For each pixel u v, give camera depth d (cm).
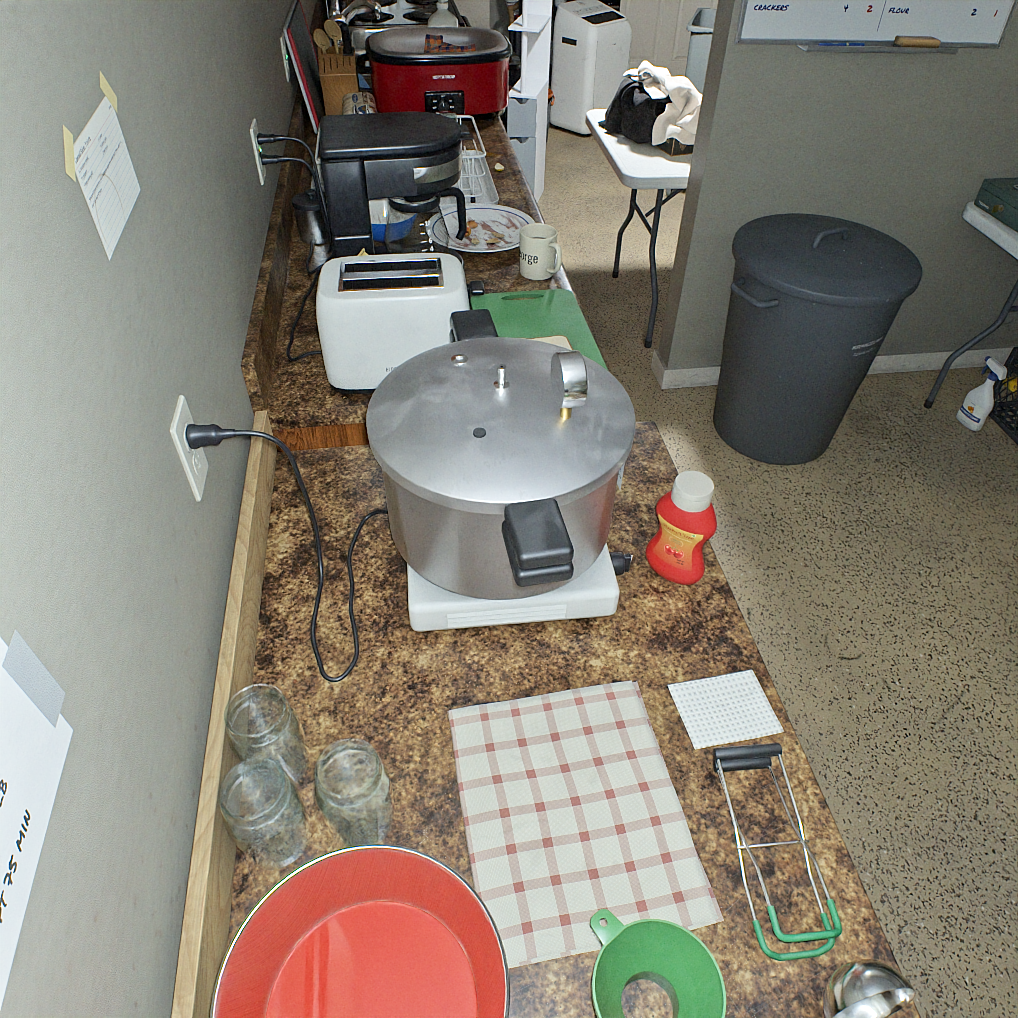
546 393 90.6
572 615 102.3
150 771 68.5
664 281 354.2
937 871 163.1
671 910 77.8
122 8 78.0
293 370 137.9
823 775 179.3
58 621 54.2
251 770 88.3
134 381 74.1
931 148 239.3
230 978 64.2
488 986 67.0
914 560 229.9
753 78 216.4
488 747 90.8
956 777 179.1
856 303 207.8
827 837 83.8
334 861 71.3
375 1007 68.1
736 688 97.3
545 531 78.1
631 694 96.4
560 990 72.6
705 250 253.8
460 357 96.1
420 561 95.4
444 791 87.1
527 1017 70.9
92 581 60.6
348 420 132.5
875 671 200.8
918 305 283.2
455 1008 68.2
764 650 205.2
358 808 85.4
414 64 220.0
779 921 77.4
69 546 57.1
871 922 77.3
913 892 159.8
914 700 194.4
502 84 232.0
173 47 96.7
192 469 89.3
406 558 98.5
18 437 50.9
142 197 80.6
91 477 62.2
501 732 92.3
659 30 542.1
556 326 148.8
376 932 72.7
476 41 246.0
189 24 105.8
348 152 132.4
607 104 487.8
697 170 239.1
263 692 95.9
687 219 251.7
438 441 85.2
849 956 74.9
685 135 264.3
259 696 95.5
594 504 90.1
